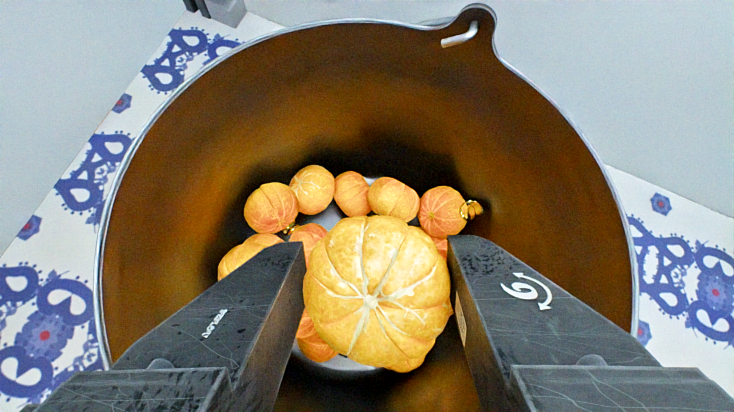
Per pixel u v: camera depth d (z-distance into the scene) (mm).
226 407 72
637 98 385
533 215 304
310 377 373
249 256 302
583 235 259
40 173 401
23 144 369
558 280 274
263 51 253
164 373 73
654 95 373
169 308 245
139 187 223
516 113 283
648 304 451
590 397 61
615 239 234
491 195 348
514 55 400
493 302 97
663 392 61
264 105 293
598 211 248
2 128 343
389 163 430
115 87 450
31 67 345
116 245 207
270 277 117
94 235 413
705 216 494
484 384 90
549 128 267
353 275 118
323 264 123
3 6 303
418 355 123
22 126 360
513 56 401
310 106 325
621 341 81
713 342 445
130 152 212
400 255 119
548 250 288
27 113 360
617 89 385
